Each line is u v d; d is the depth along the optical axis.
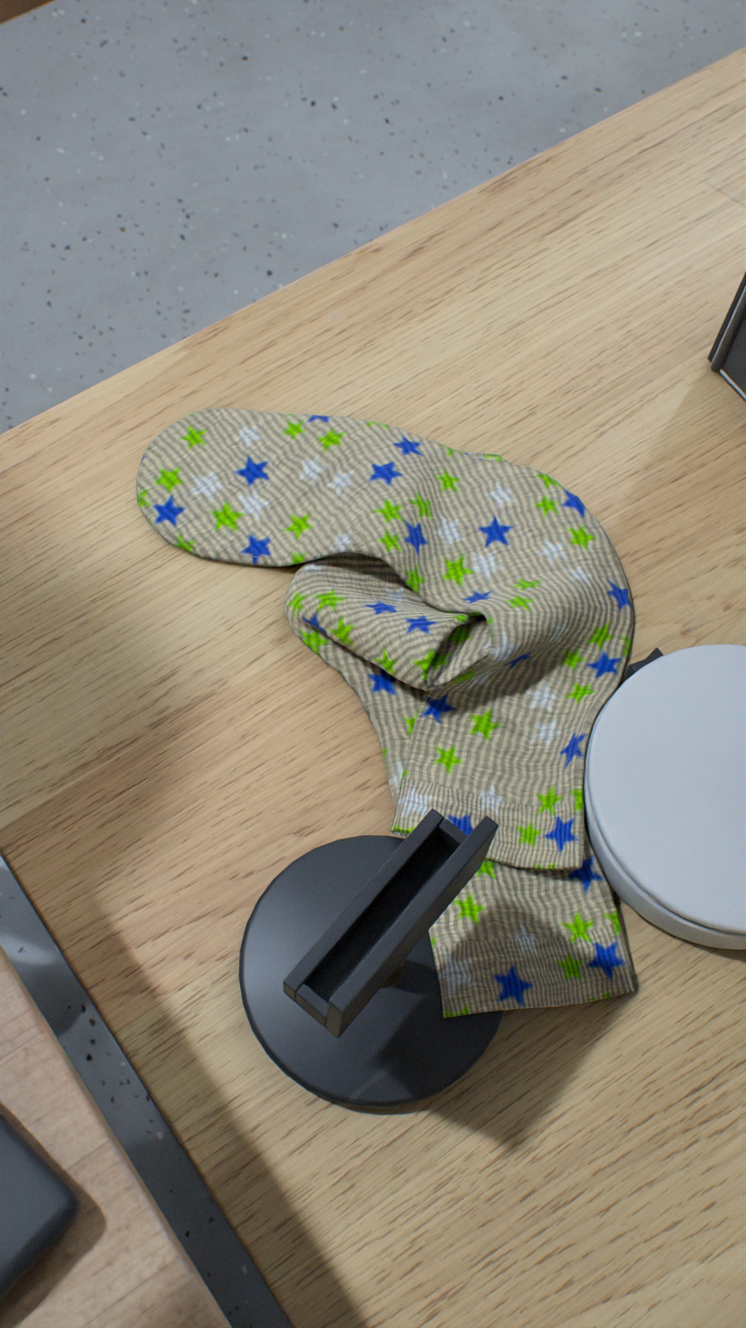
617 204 0.820
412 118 1.854
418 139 1.840
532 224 0.811
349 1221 0.584
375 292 0.784
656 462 0.747
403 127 1.847
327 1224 0.583
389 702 0.676
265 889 0.630
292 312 0.775
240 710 0.676
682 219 0.818
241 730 0.672
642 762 0.636
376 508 0.693
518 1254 0.582
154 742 0.667
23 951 1.375
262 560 0.704
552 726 0.669
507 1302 0.574
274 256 1.747
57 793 0.654
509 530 0.714
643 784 0.632
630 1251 0.585
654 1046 0.620
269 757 0.667
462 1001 0.606
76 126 1.818
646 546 0.726
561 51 1.919
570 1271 0.580
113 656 0.684
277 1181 0.589
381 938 0.548
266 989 0.609
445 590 0.696
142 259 1.734
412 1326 0.569
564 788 0.645
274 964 0.613
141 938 0.628
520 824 0.649
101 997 0.616
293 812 0.656
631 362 0.774
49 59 1.863
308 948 0.615
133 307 1.703
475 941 0.616
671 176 0.831
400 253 0.797
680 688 0.652
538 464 0.743
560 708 0.674
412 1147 0.597
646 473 0.744
